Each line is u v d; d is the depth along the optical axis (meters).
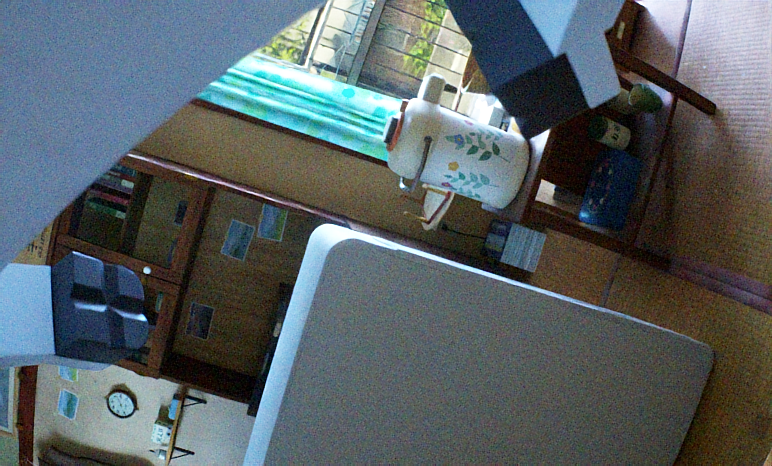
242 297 2.286
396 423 0.956
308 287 1.015
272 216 2.257
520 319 0.988
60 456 2.219
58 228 1.879
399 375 0.951
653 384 1.059
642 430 1.063
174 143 2.184
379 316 0.938
